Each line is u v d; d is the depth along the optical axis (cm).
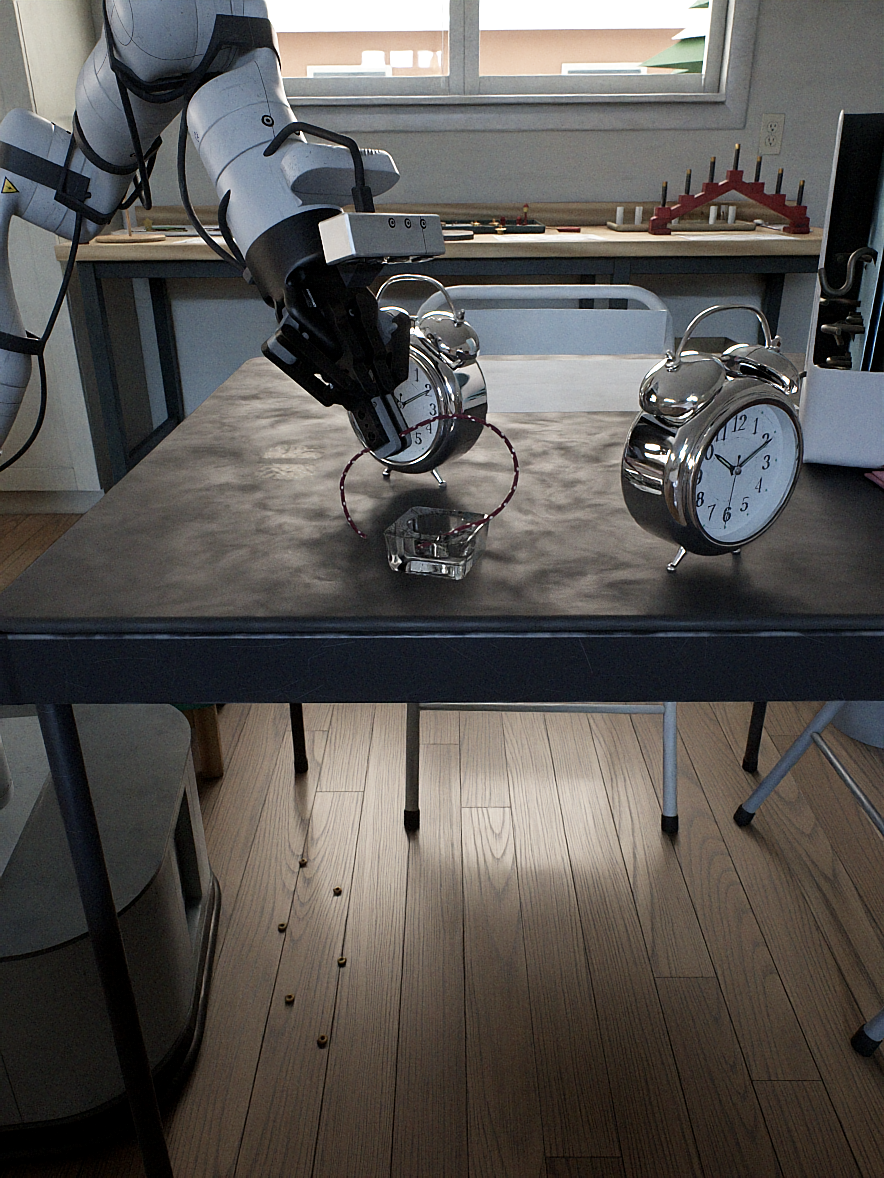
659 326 146.9
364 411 59.5
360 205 54.2
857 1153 96.4
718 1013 112.5
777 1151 96.6
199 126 58.5
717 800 150.4
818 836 142.1
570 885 132.8
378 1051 108.0
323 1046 108.7
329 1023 111.6
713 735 167.6
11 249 243.0
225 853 139.6
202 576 59.8
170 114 68.0
